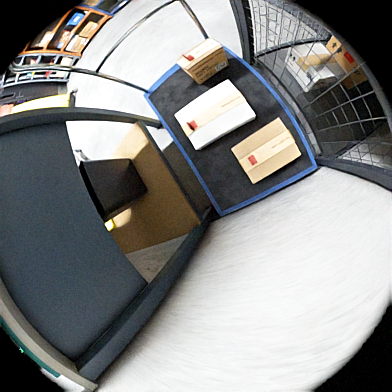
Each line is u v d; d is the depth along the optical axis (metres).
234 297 0.192
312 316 0.067
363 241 0.066
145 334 0.175
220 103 0.367
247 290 0.190
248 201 0.500
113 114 0.396
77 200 0.243
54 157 0.208
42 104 0.570
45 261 0.129
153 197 0.611
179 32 0.369
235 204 0.525
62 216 0.199
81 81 0.849
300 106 0.304
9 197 0.084
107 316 0.174
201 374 0.064
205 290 0.252
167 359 0.104
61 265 0.157
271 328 0.095
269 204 0.445
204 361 0.087
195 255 0.440
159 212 0.628
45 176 0.180
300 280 0.132
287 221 0.289
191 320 0.183
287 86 0.290
